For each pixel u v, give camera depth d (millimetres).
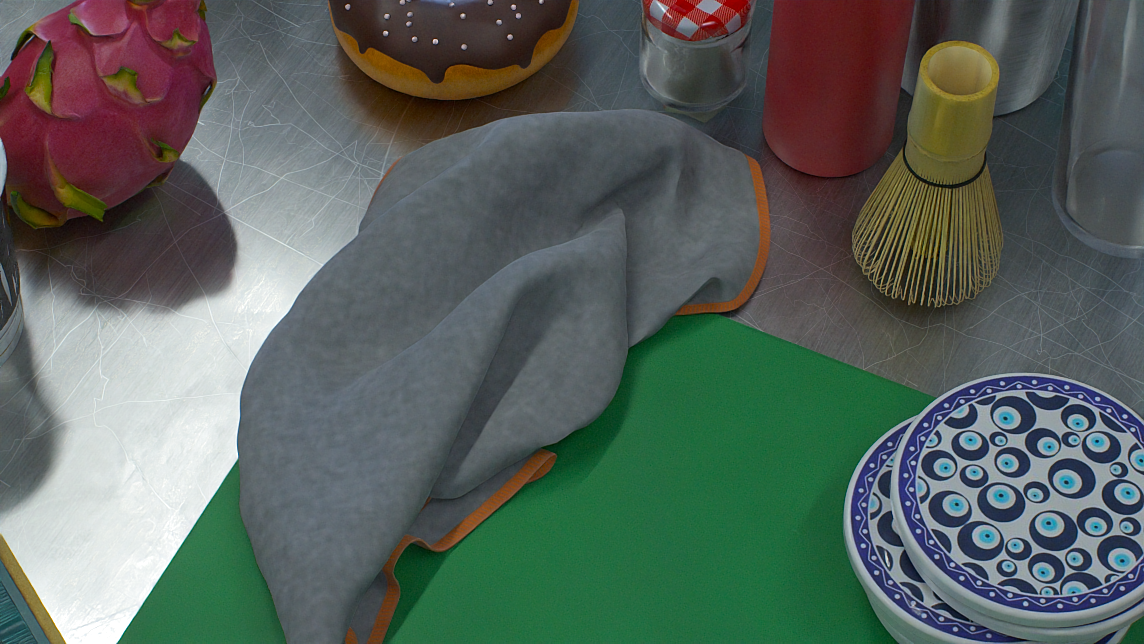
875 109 1037
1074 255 1044
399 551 940
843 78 1016
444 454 955
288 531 938
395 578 943
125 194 1028
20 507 975
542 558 959
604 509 972
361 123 1082
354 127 1081
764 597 950
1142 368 1013
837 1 982
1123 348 1018
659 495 975
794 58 1019
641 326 1011
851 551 922
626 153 1036
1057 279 1037
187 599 949
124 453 989
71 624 946
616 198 1056
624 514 970
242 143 1076
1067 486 917
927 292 1034
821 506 973
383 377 976
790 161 1066
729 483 978
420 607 947
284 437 967
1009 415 934
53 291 1032
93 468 985
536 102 1089
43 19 1019
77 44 999
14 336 1012
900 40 1013
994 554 901
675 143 1044
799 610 947
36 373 1009
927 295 1033
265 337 1020
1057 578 896
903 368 1012
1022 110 1088
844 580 955
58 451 989
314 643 910
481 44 1060
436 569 957
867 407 998
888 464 942
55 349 1016
